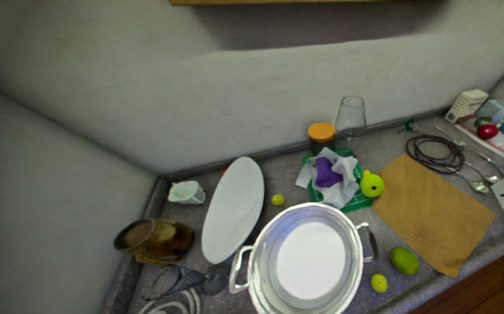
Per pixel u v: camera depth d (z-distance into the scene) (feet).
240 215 1.364
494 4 1.440
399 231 1.324
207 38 0.947
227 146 1.580
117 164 1.246
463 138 2.132
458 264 1.138
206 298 1.039
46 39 0.756
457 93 2.293
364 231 1.326
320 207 1.245
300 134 1.808
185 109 1.195
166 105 1.132
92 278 0.929
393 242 1.272
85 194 1.015
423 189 1.595
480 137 2.083
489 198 1.540
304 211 1.244
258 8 0.928
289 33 1.069
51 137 0.951
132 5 0.769
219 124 1.378
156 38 0.876
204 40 0.949
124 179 1.259
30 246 0.769
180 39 0.911
